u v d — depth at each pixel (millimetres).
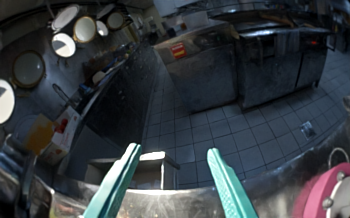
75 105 1025
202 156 1123
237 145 1042
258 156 869
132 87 1664
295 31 415
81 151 680
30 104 605
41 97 749
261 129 1023
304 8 1384
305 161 127
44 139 647
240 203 55
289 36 458
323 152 105
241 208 51
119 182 71
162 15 2501
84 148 715
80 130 706
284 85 909
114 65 1617
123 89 1436
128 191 251
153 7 4747
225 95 1260
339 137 82
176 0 2201
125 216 199
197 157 1137
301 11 1297
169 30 866
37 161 367
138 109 1666
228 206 61
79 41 1258
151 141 1523
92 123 860
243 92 1053
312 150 128
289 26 591
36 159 343
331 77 724
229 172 86
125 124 1295
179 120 1590
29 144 486
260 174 171
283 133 865
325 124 578
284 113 984
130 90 1592
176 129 1503
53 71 921
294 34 433
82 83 1385
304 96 935
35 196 157
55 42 1710
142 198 227
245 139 1043
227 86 1173
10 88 358
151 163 418
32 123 586
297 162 139
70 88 1171
